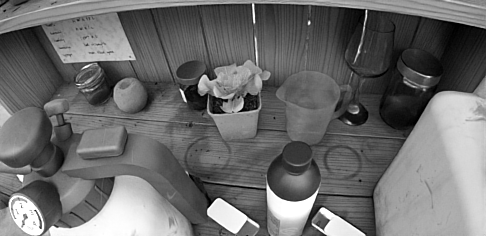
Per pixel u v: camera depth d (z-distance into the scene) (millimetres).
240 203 404
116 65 601
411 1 191
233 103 429
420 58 385
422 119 238
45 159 163
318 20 434
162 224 249
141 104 538
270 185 236
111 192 204
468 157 166
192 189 234
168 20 483
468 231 142
